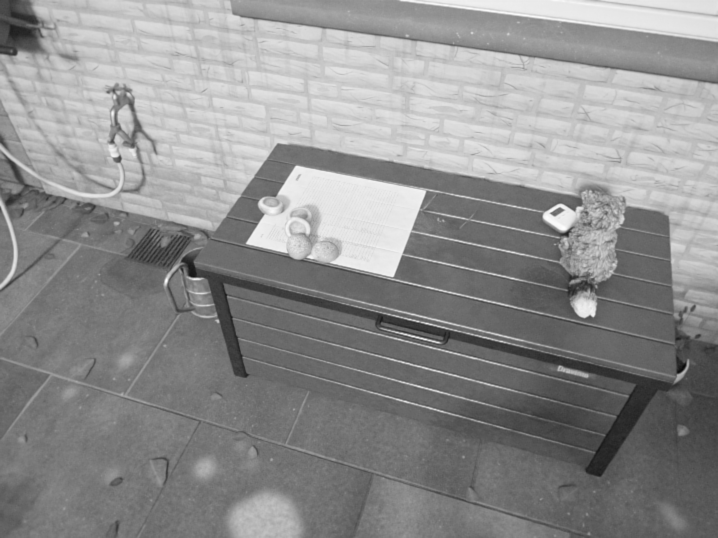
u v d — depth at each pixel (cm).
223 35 192.8
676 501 180.3
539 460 189.9
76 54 217.5
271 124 212.1
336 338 177.3
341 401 205.2
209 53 199.4
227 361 217.1
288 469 188.7
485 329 151.2
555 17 165.8
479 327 151.6
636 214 180.4
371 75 186.5
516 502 180.7
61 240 261.4
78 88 229.3
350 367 186.8
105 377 212.7
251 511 179.6
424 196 187.0
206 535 174.9
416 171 195.7
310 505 180.7
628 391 153.4
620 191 187.9
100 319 230.8
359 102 194.9
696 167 174.2
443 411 187.6
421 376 177.4
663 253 169.0
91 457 192.0
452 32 164.9
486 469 188.0
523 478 185.9
